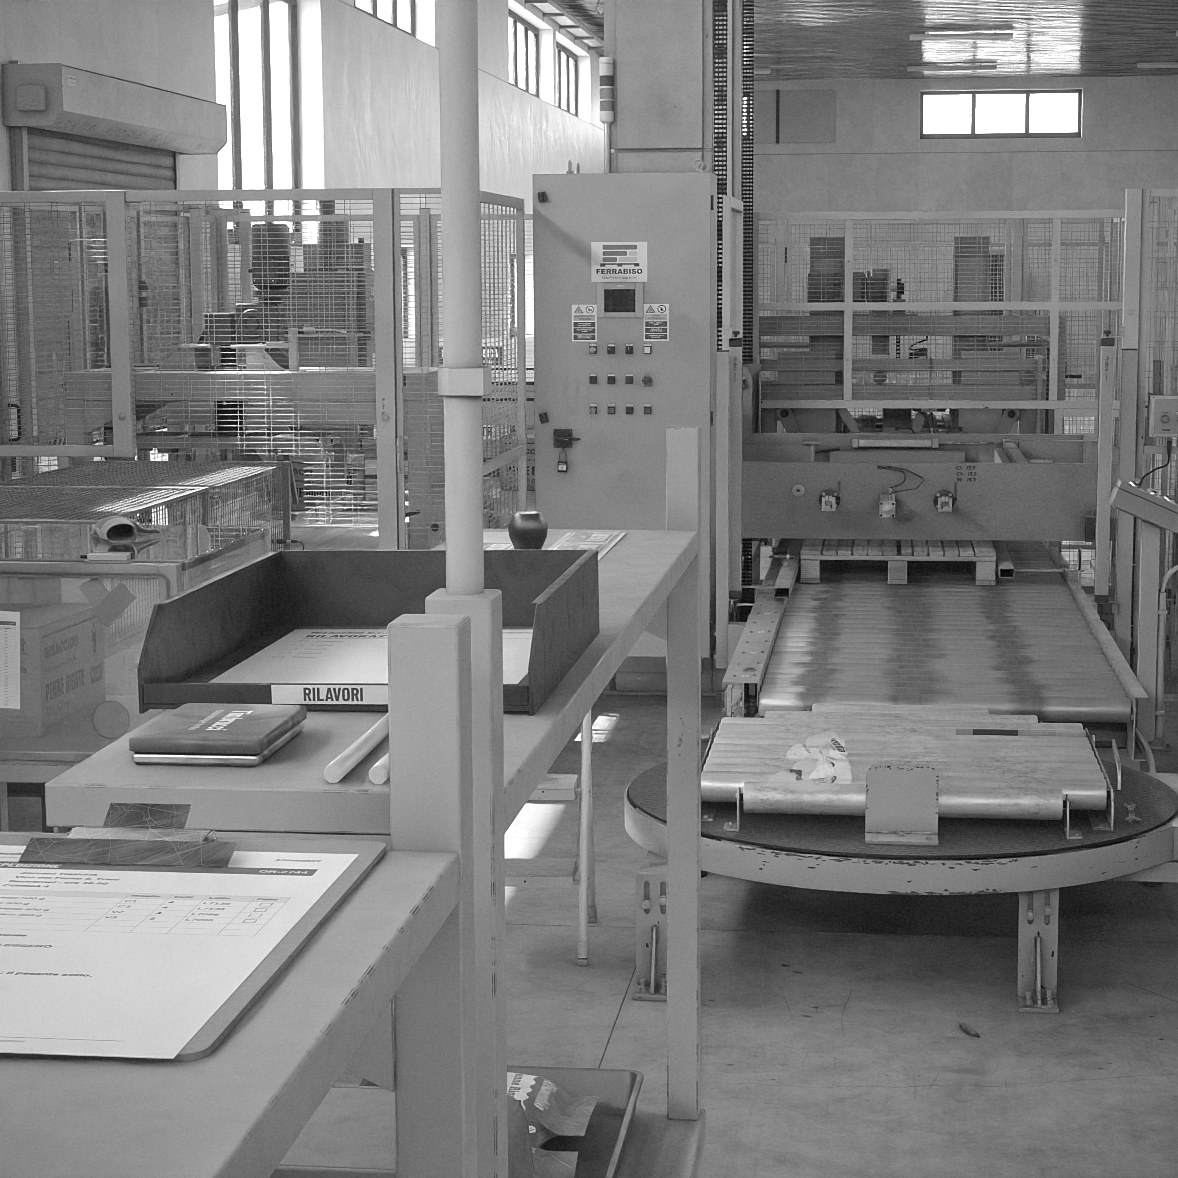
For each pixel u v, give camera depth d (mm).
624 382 9667
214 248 12228
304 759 1362
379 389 8404
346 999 912
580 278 9632
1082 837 5925
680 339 9617
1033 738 6596
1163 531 11921
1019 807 5924
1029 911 5877
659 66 9840
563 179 9587
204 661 1659
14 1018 880
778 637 8441
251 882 1075
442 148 1207
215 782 1302
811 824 6091
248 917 1017
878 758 6365
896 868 5761
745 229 11848
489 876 1243
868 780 5940
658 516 9723
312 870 1096
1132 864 5959
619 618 1912
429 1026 1158
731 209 9073
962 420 12137
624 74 9862
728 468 8645
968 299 12200
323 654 1710
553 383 9702
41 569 5050
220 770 1333
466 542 1229
